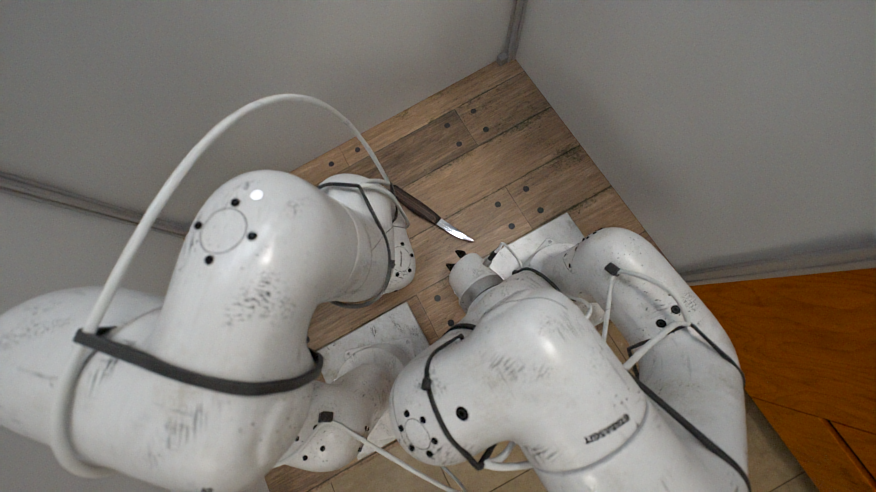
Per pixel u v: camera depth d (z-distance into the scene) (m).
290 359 0.154
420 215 0.615
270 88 0.484
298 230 0.147
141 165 0.492
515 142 0.648
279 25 0.411
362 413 0.325
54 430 0.124
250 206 0.142
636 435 0.151
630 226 0.588
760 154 0.346
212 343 0.129
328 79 0.522
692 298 0.289
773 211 0.363
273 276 0.138
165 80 0.402
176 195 0.581
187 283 0.133
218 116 0.483
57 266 0.422
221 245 0.136
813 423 0.951
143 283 0.529
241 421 0.130
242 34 0.399
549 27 0.545
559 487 0.159
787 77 0.293
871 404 0.770
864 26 0.238
